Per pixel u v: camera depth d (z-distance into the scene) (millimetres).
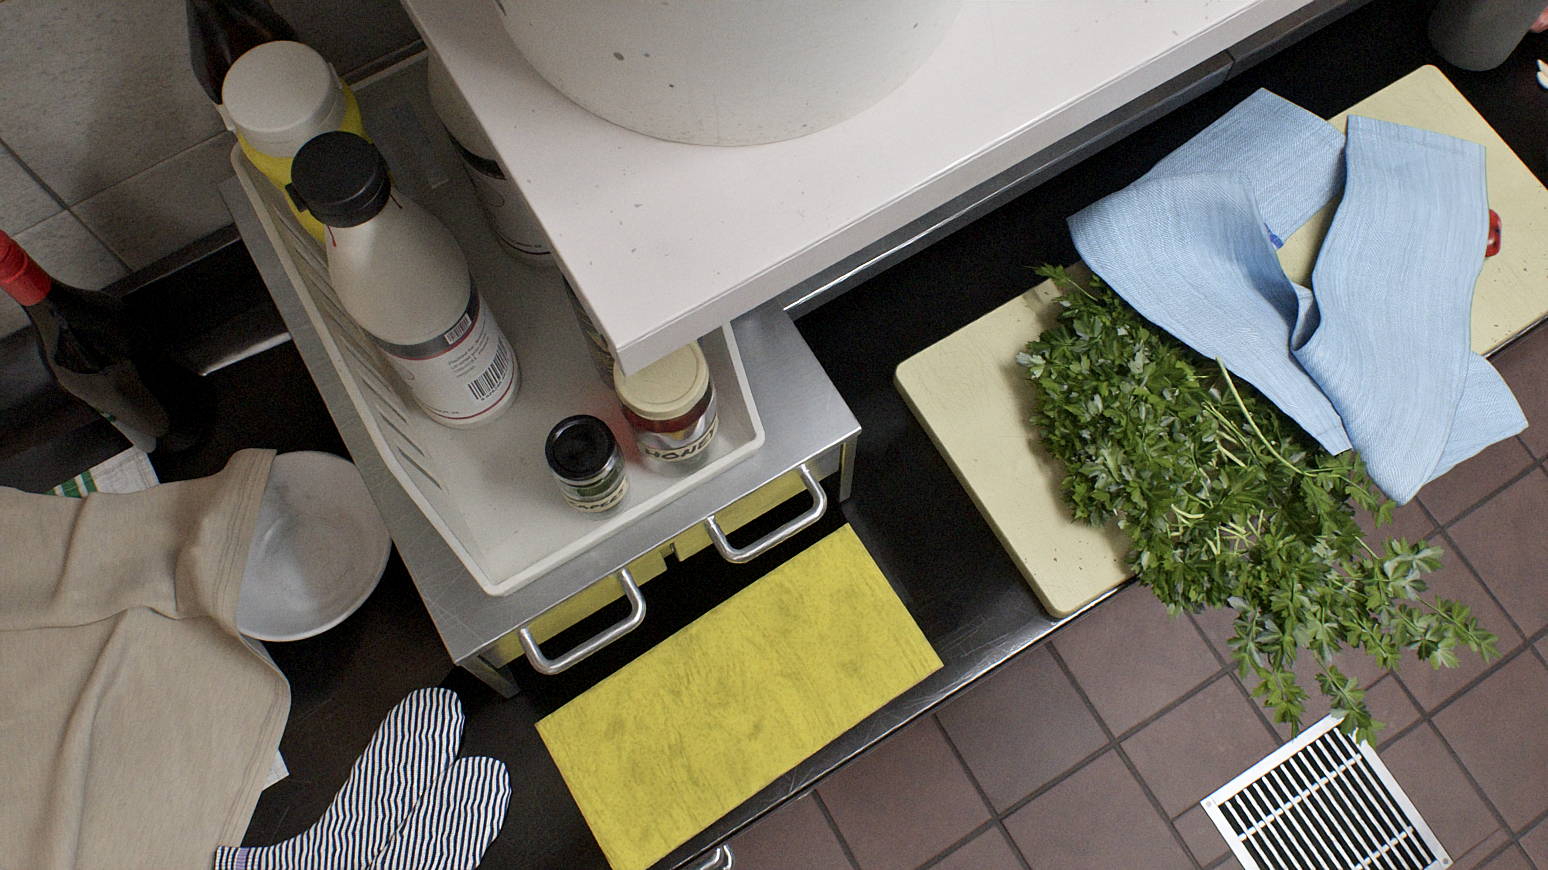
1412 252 1133
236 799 1008
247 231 991
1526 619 1970
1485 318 1127
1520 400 2100
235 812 1004
